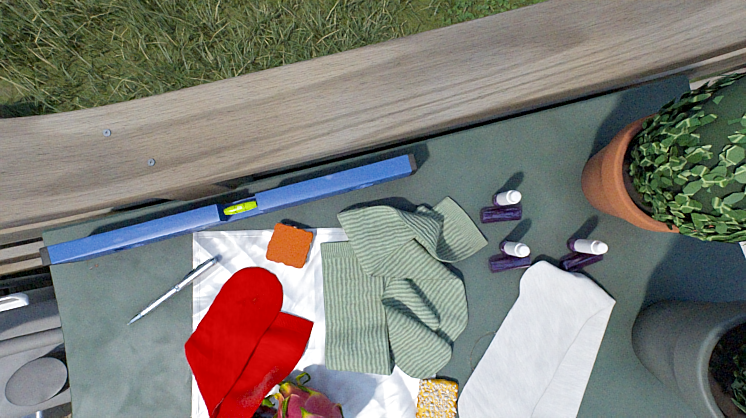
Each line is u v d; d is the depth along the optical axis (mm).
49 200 384
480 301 541
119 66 1671
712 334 412
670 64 394
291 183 546
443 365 531
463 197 546
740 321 412
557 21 391
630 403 537
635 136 451
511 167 547
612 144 451
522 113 637
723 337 428
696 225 356
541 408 534
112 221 543
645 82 638
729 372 425
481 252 543
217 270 540
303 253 529
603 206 501
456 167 547
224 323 534
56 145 386
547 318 536
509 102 389
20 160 386
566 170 547
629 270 543
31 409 797
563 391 535
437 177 547
